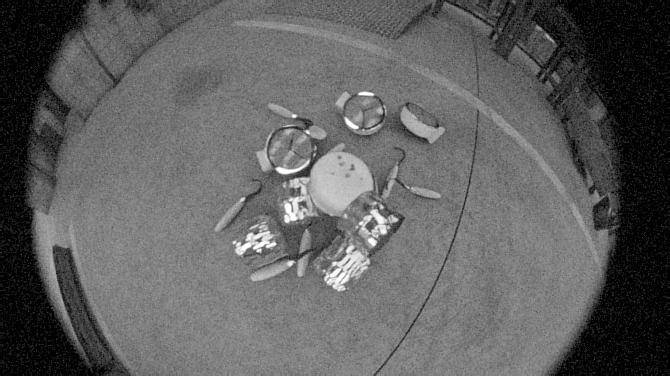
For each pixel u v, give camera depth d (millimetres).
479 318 316
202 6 1217
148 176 479
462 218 428
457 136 529
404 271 387
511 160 501
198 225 425
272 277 385
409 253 402
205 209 441
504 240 395
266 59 676
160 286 352
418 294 363
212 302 353
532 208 426
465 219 427
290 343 325
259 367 292
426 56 715
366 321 345
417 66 669
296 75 624
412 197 453
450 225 423
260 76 629
